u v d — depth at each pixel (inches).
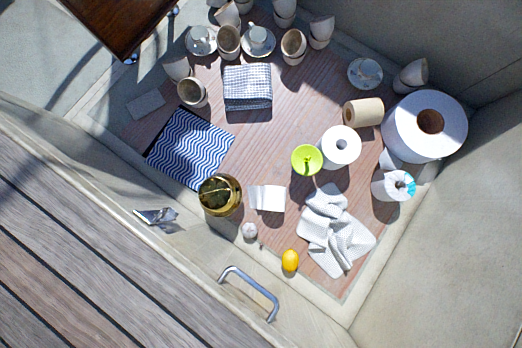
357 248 28.08
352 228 27.75
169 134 31.06
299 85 32.42
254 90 29.39
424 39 28.04
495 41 24.11
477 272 17.85
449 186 26.65
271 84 30.07
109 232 12.98
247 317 12.55
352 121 28.95
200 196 23.30
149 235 13.68
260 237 28.69
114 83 32.64
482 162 24.52
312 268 28.00
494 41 24.16
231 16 29.37
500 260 16.95
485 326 15.28
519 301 14.49
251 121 31.47
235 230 28.95
